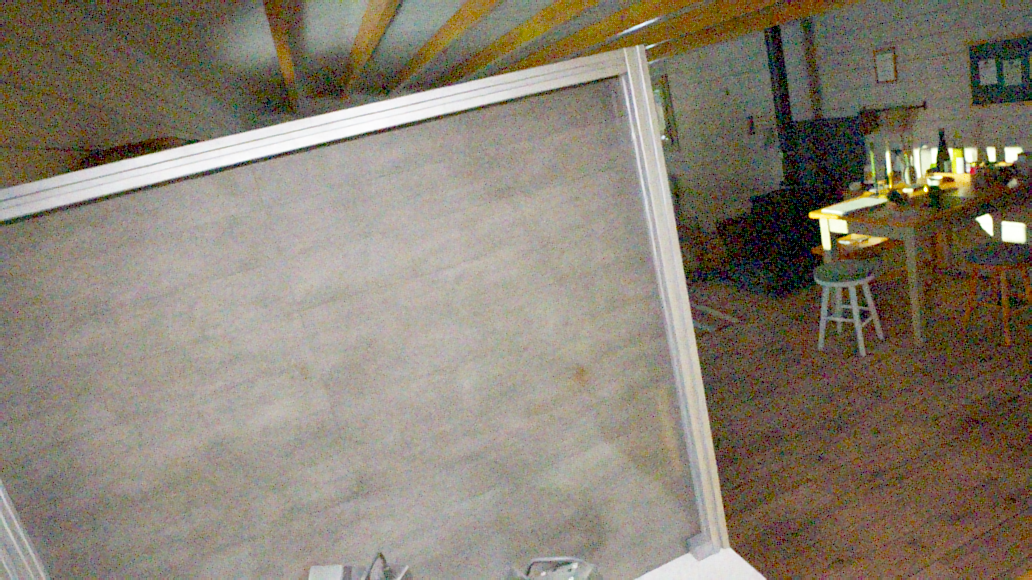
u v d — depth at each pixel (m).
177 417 0.979
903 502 2.409
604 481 1.264
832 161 5.200
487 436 1.162
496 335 1.135
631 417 1.260
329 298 1.028
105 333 0.927
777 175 5.920
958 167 3.878
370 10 3.544
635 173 1.175
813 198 5.089
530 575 1.243
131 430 0.960
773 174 5.968
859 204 3.850
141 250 0.925
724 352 4.070
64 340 0.910
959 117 4.093
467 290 1.104
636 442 1.274
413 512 1.138
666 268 1.184
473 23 3.741
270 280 0.993
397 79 6.656
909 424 2.873
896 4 4.272
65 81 1.713
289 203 0.984
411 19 4.080
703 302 5.011
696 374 1.248
